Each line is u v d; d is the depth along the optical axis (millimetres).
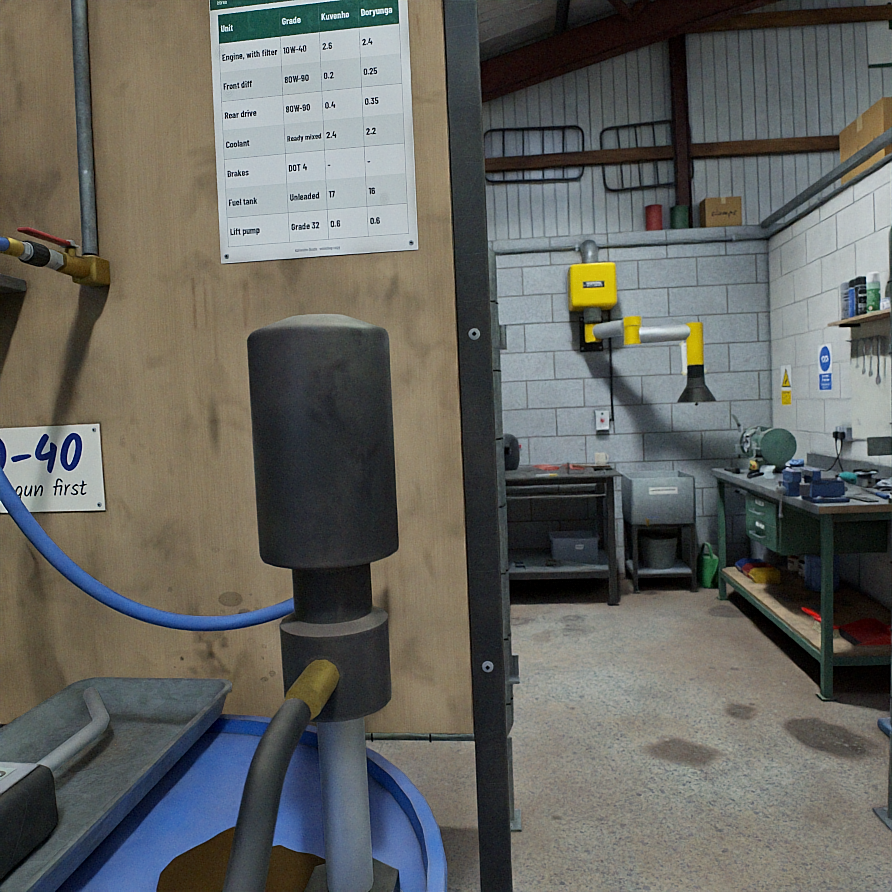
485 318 806
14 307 853
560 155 5475
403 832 571
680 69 5329
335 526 411
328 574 432
